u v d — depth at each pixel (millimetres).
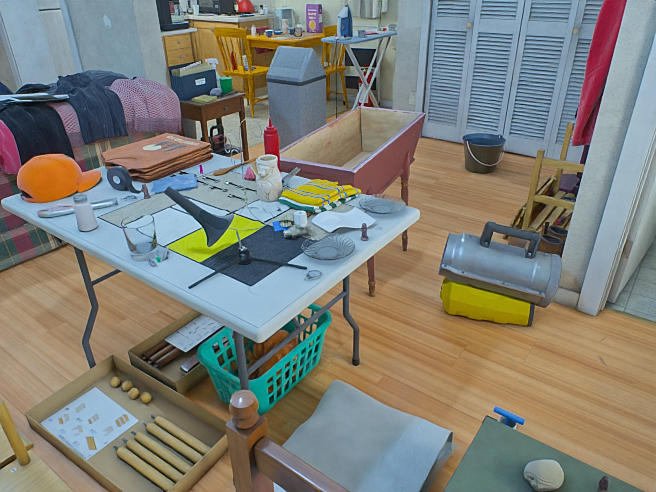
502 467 1225
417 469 1460
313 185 1679
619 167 1983
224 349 1913
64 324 2294
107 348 2146
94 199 1698
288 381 1944
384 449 1479
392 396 1886
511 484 1185
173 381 1854
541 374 1975
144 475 1592
